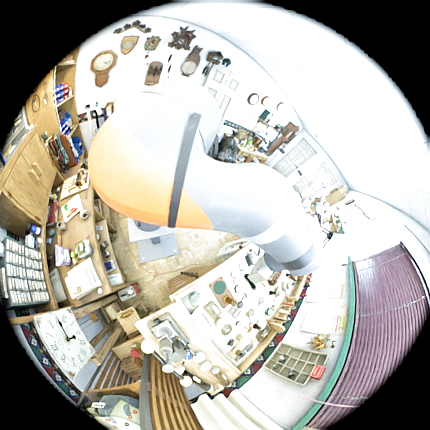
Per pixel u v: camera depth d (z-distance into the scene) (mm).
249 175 108
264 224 131
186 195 86
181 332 295
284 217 130
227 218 114
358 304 215
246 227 134
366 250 431
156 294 1024
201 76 643
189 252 1403
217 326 423
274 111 1566
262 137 2406
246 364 334
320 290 571
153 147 63
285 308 632
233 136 1366
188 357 253
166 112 58
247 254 634
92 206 505
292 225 142
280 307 617
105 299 476
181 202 87
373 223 503
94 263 416
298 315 517
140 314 843
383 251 236
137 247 1110
